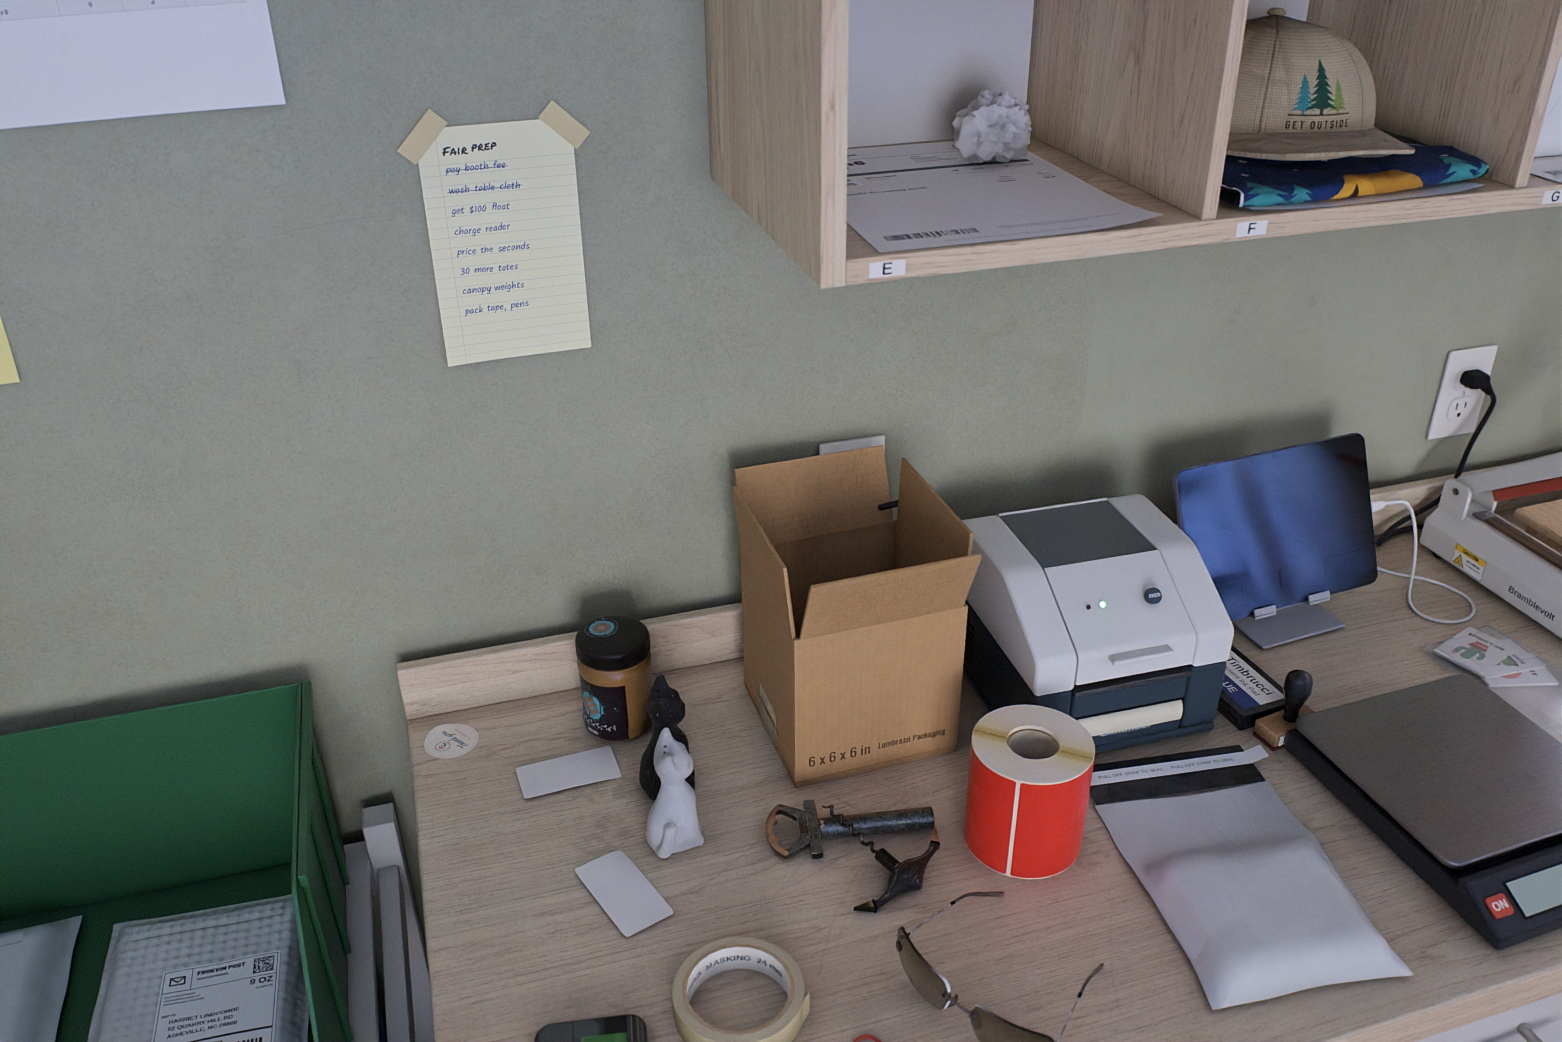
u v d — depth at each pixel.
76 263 0.987
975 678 1.250
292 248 1.030
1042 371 1.303
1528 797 1.062
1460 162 0.989
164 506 1.101
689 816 1.065
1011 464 1.348
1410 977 0.952
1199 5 0.883
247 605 1.169
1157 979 0.956
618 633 1.183
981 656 1.226
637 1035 0.907
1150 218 0.927
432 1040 1.434
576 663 1.264
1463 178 0.990
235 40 0.944
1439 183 0.984
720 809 1.126
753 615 1.191
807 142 0.833
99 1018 1.093
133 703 1.182
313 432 1.109
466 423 1.147
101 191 0.968
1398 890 1.028
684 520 1.263
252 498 1.121
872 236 0.894
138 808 1.189
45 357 1.013
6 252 0.968
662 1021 0.931
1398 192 0.980
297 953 1.149
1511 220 1.390
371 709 1.262
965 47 1.106
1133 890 1.035
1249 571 1.325
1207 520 1.304
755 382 1.213
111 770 1.162
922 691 1.139
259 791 1.220
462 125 1.023
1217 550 1.310
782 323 1.191
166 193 0.982
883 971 0.968
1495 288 1.430
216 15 0.933
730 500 1.268
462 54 0.998
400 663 1.219
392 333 1.088
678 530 1.267
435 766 1.180
